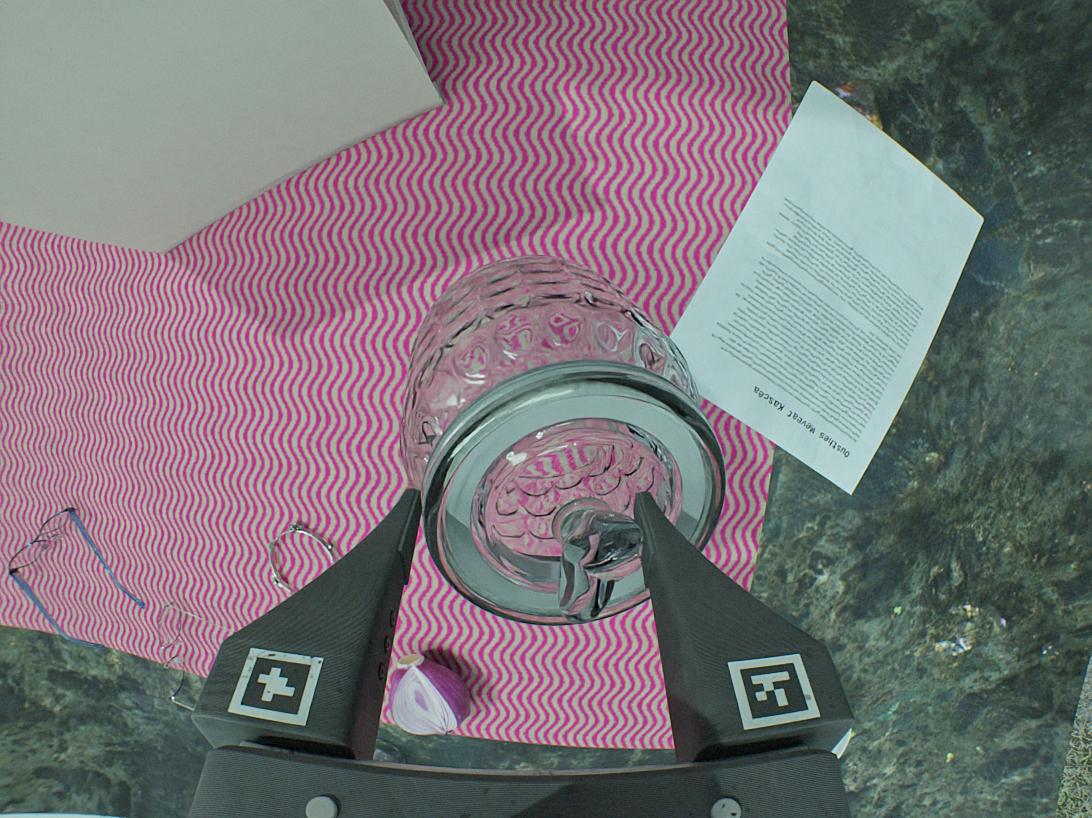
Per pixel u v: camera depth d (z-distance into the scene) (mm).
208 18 213
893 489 451
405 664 445
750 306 436
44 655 525
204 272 453
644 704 487
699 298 437
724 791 85
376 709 120
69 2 185
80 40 199
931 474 448
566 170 429
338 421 464
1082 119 397
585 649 481
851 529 458
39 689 532
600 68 416
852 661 475
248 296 454
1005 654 469
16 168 250
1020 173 405
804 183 420
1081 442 435
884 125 408
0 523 502
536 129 426
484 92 423
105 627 512
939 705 479
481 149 430
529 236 438
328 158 435
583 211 433
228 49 239
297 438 468
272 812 78
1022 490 445
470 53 418
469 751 504
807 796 82
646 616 474
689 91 415
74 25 192
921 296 427
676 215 430
